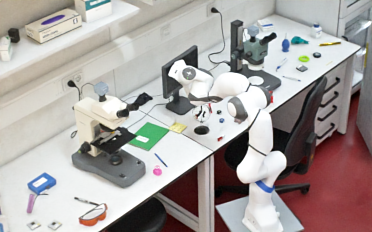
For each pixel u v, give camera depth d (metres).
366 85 4.569
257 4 4.597
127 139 3.257
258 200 3.205
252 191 3.197
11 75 3.258
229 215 3.362
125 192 3.242
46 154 3.508
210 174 3.610
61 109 3.608
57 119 3.614
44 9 3.250
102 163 3.334
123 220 3.468
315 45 4.376
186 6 4.008
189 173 4.502
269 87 3.912
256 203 3.220
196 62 3.776
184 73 3.295
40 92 3.346
